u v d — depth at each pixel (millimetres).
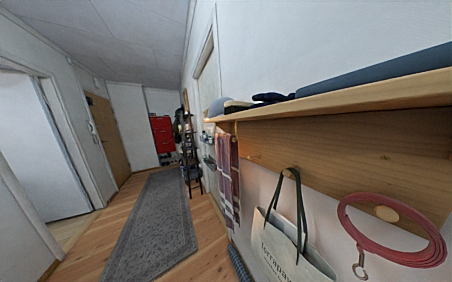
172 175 2513
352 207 226
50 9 830
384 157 169
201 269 838
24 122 1054
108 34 1122
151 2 856
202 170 1850
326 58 225
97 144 1650
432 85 60
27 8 800
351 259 239
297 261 273
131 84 2399
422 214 133
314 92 141
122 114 2414
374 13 162
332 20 206
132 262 891
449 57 64
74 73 1459
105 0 813
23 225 732
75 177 1320
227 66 584
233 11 463
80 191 1354
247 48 427
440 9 119
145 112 2642
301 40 260
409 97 67
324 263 255
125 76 2075
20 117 1037
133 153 2650
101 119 1886
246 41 426
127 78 2164
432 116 130
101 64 1638
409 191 153
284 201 389
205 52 881
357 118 190
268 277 390
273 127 360
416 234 152
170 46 1365
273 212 371
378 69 92
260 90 405
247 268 793
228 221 574
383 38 160
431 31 127
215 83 906
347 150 209
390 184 168
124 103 2400
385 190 173
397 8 144
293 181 344
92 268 854
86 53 1375
